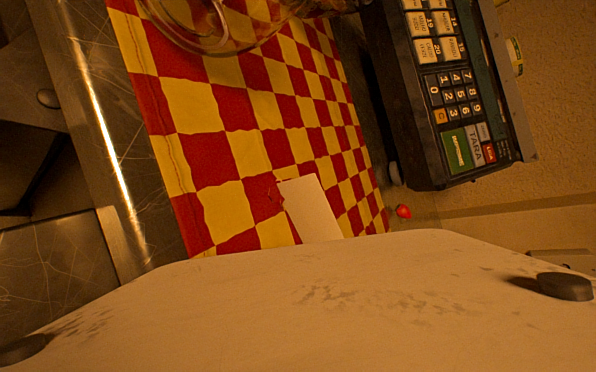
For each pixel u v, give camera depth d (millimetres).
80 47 112
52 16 110
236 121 176
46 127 134
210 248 139
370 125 429
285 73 243
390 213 408
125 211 113
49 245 129
